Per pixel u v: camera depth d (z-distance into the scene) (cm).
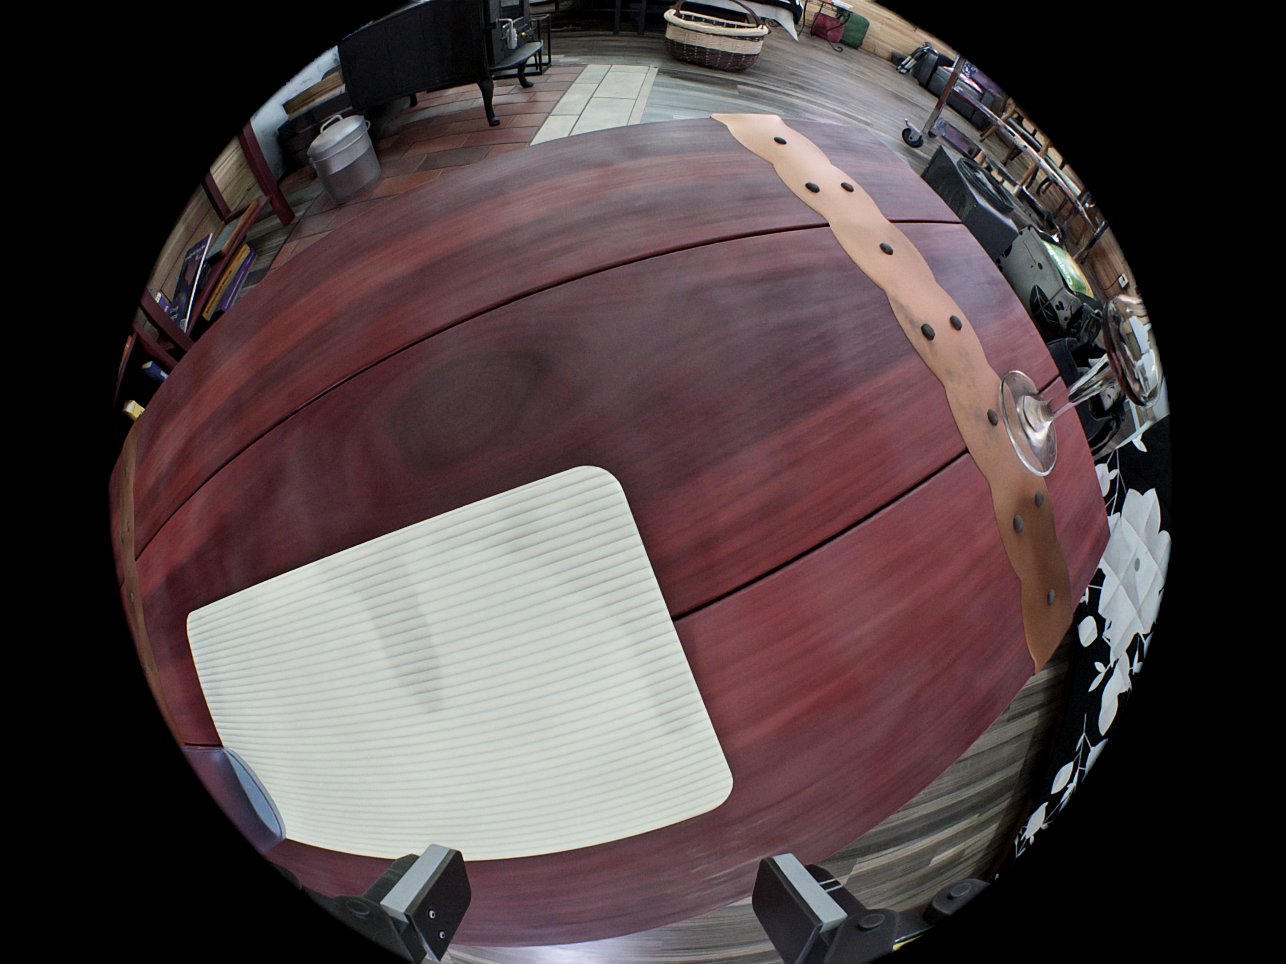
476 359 15.8
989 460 16.2
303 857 8.8
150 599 11.0
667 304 16.8
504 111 95.0
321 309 16.2
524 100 97.4
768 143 20.9
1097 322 54.6
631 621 13.4
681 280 17.2
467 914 9.7
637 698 12.8
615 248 17.5
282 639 12.0
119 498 11.8
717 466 15.3
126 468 12.3
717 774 12.2
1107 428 59.9
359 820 10.3
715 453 15.4
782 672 13.6
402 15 35.4
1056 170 85.5
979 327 18.5
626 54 115.9
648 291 17.0
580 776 12.0
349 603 12.8
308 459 14.4
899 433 16.2
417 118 95.9
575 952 43.3
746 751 12.8
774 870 6.4
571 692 12.7
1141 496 38.4
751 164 20.1
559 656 13.0
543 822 11.4
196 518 13.0
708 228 18.2
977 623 14.3
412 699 12.2
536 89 100.2
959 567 14.9
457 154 87.7
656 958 43.6
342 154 66.0
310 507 13.9
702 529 14.7
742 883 11.1
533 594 13.4
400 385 15.4
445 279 16.7
